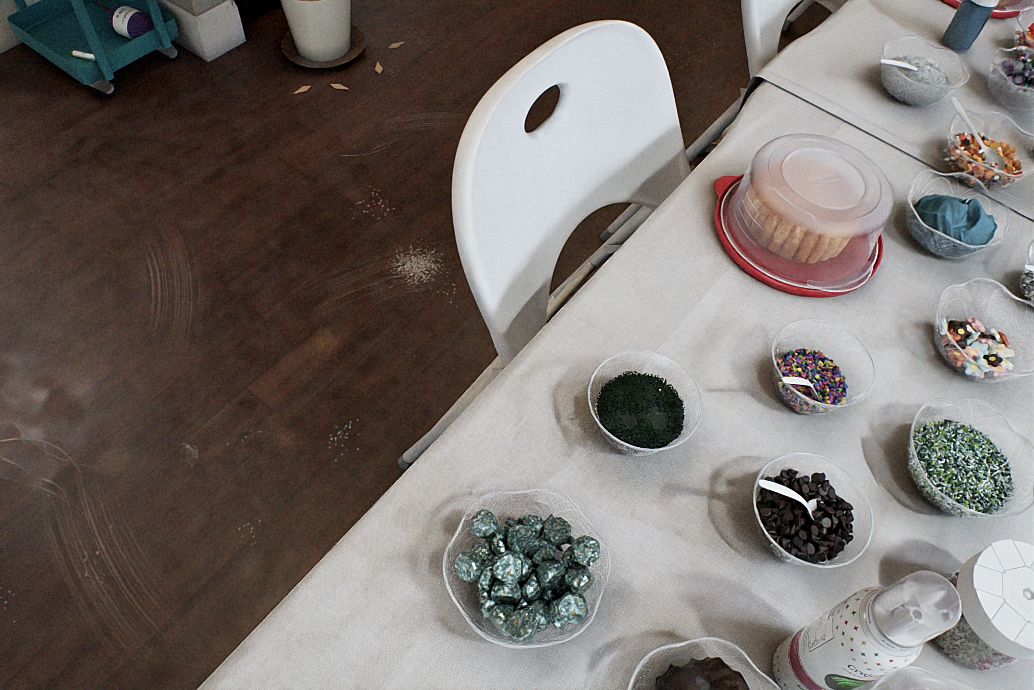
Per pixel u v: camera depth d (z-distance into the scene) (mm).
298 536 1396
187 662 1257
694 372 770
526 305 967
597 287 826
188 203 1857
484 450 705
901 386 776
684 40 2394
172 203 1853
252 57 2207
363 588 625
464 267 856
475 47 2299
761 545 668
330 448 1503
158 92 2092
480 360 1646
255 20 2315
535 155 942
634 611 628
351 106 2104
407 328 1682
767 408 751
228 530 1393
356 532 652
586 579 586
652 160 1118
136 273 1722
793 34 2460
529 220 959
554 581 595
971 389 780
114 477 1437
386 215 1873
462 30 2346
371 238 1827
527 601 603
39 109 2026
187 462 1465
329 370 1607
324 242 1811
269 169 1941
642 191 1127
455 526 661
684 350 785
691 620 626
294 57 2189
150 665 1249
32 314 1639
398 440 1523
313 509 1428
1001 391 781
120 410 1520
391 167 1973
